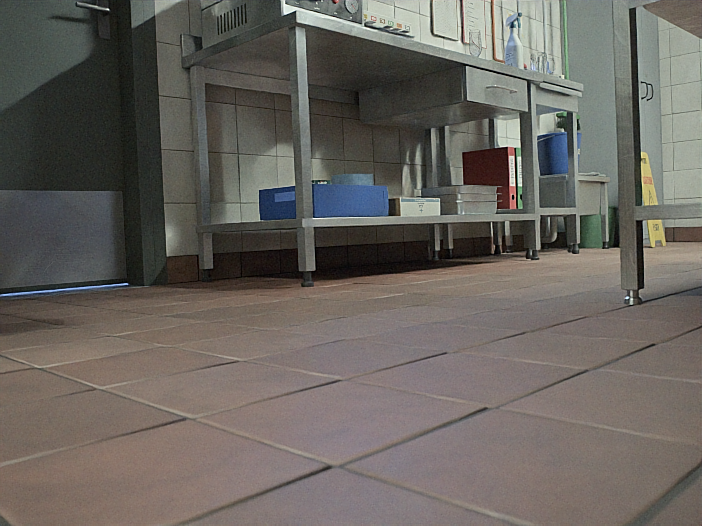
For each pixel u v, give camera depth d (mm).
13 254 2262
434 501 422
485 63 2796
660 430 545
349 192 2423
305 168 2145
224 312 1533
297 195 2157
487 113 3050
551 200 3904
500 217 2924
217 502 435
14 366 951
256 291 2065
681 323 1089
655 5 1336
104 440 589
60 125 2374
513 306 1430
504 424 582
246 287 2240
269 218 2457
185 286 2409
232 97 2750
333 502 428
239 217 2774
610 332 1034
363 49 2429
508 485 444
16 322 1503
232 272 2750
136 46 2451
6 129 2246
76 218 2414
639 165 1347
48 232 2344
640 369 770
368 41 2328
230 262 2743
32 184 2307
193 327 1295
